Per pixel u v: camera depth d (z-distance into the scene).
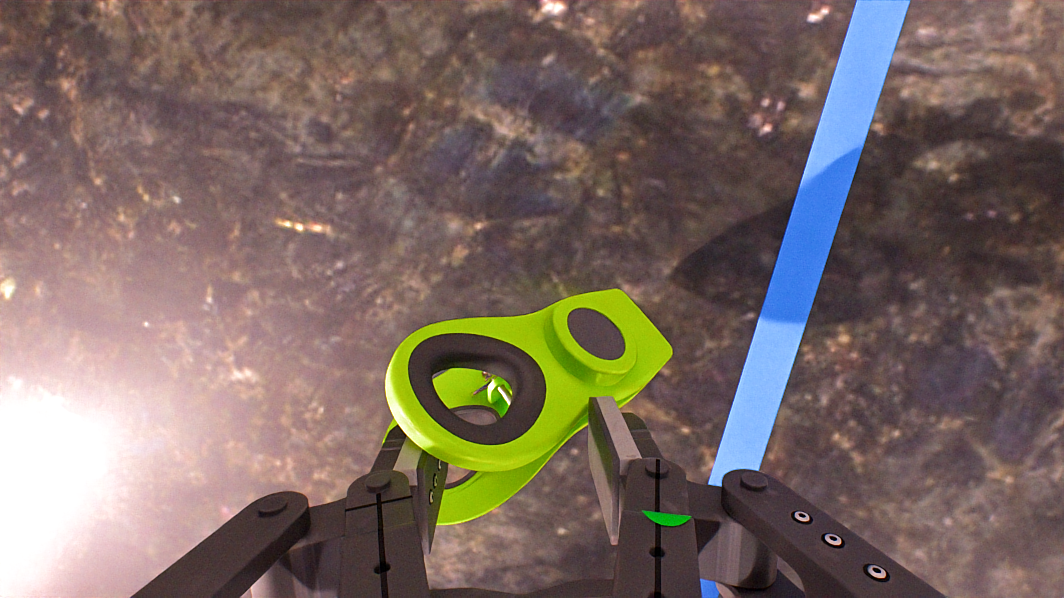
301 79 0.221
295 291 0.234
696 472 0.222
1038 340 0.198
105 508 0.262
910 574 0.080
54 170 0.241
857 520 0.216
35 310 0.252
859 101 0.195
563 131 0.210
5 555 0.273
